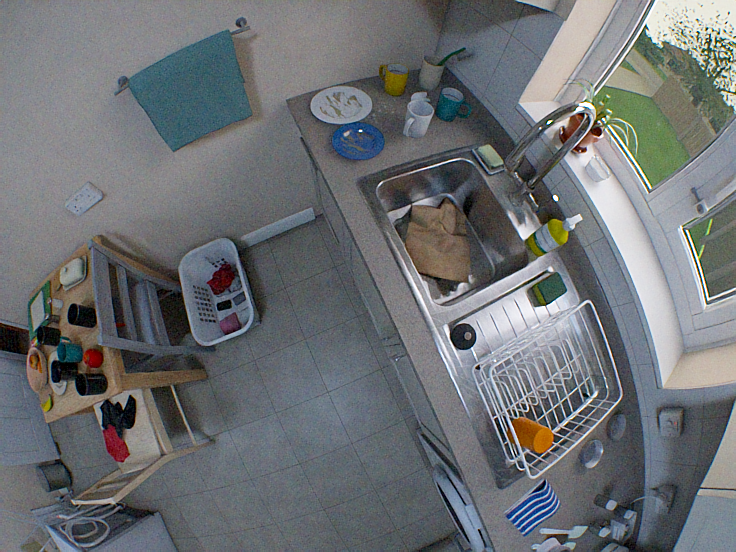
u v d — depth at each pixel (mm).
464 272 854
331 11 545
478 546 690
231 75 563
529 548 483
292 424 1393
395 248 677
